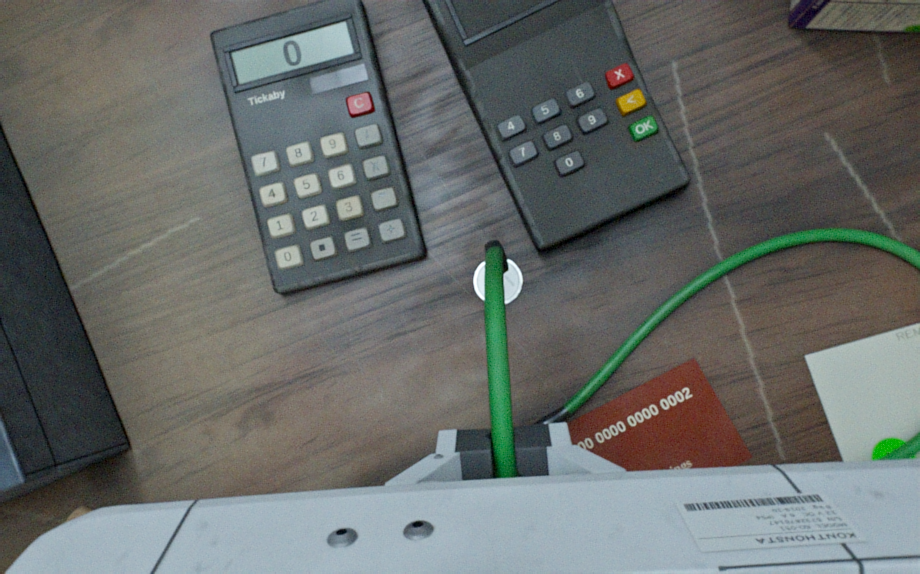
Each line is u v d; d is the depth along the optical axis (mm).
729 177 413
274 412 426
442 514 168
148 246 437
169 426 431
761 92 414
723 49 417
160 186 438
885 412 400
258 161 417
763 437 405
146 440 431
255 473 425
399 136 429
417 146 428
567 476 180
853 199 407
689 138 416
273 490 424
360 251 413
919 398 399
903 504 158
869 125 409
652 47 420
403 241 411
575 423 412
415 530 161
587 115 396
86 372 419
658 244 414
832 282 406
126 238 438
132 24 444
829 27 408
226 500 184
